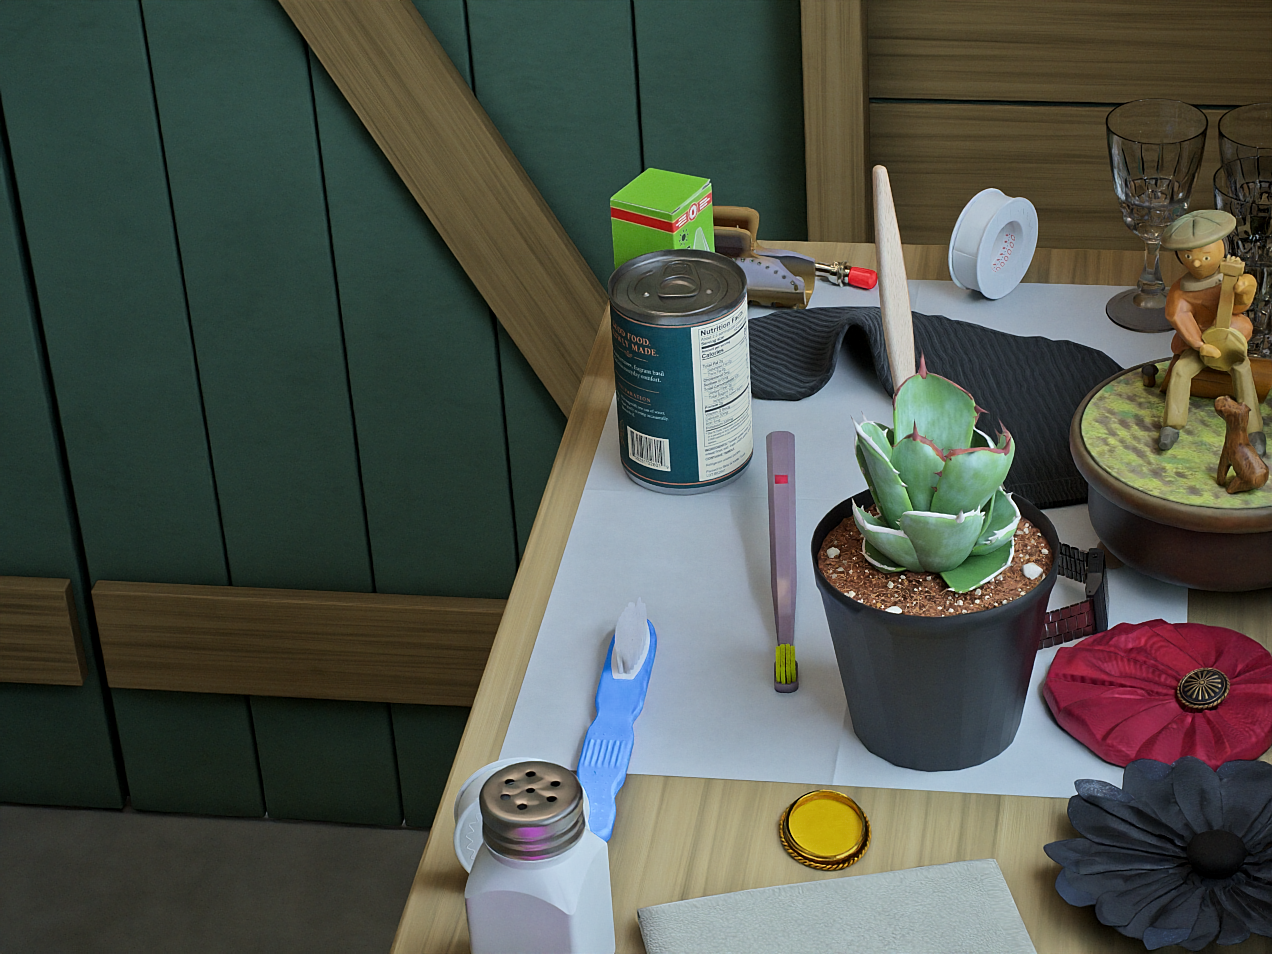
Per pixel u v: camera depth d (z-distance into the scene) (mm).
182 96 2342
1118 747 1335
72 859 2702
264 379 2470
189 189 2386
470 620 2545
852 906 1262
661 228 1559
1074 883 1253
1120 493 1397
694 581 1474
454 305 2405
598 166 2319
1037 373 1605
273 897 2645
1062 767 1342
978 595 1305
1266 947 1240
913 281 1700
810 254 1732
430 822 2694
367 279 2404
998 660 1305
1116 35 2174
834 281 1697
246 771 2696
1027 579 1311
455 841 1277
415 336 2426
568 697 1403
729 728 1378
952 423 1327
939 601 1301
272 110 2336
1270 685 1361
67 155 2386
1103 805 1296
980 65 2203
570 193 2335
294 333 2442
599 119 2297
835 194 2227
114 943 2607
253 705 2654
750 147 2290
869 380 1616
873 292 1692
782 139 2282
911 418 1327
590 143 2309
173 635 2603
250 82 2326
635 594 1467
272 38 2303
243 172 2370
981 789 1332
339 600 2561
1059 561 1447
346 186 2362
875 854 1301
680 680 1409
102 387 2499
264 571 2574
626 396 1519
